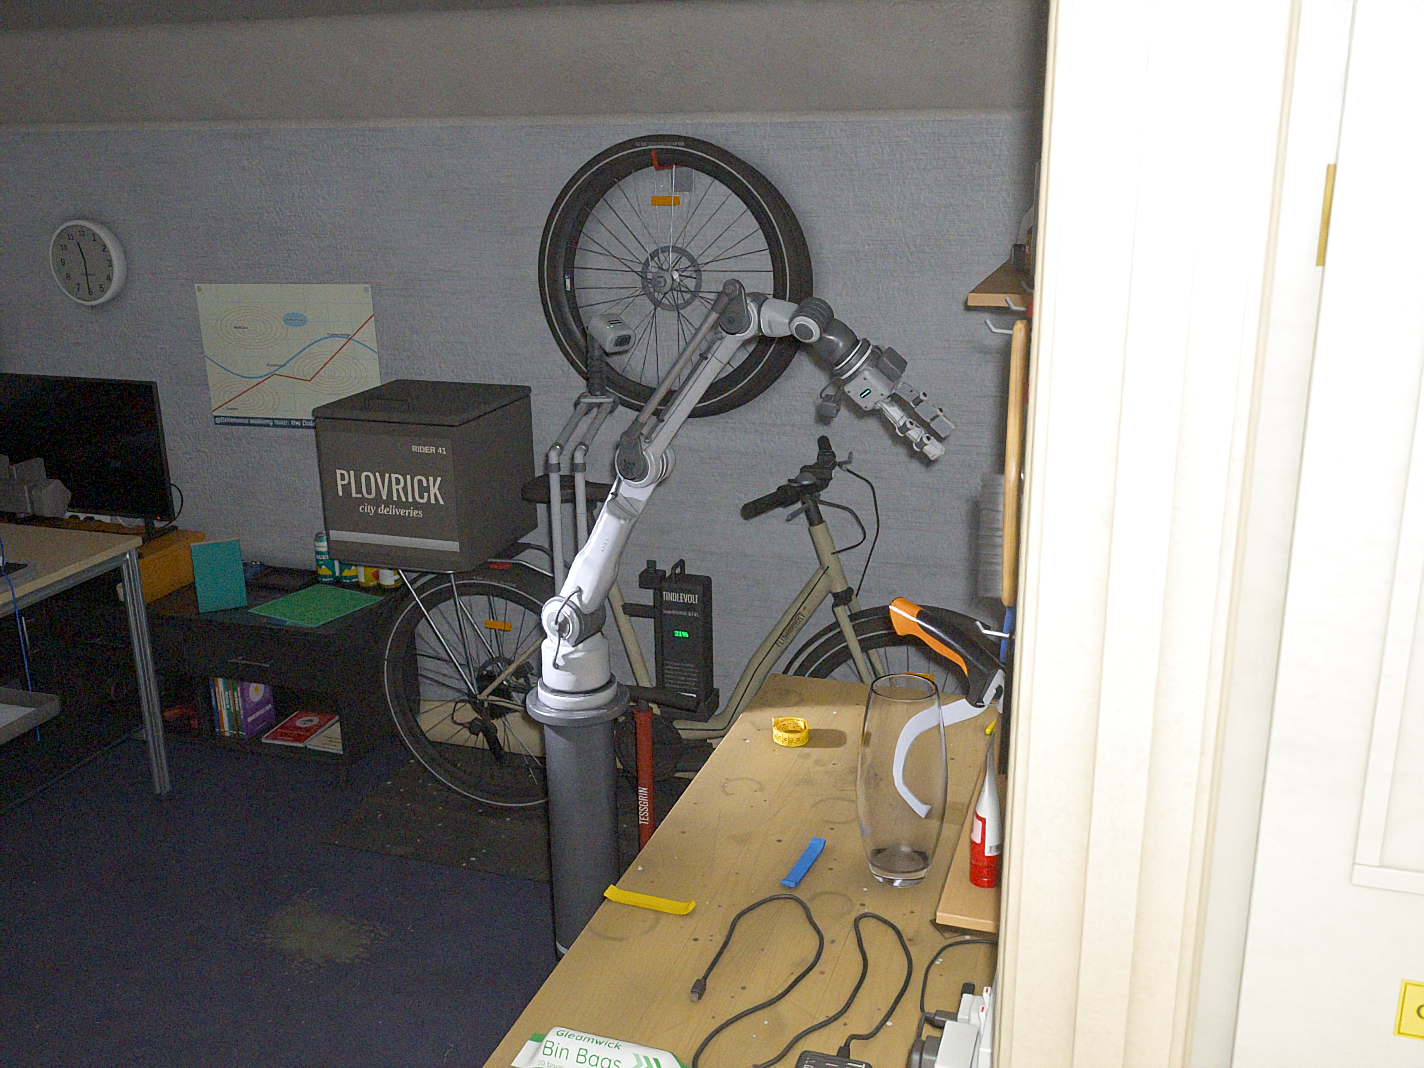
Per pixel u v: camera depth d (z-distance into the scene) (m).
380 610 3.830
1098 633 0.804
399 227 3.668
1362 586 0.856
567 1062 1.333
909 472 3.405
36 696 2.294
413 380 3.586
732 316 1.840
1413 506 0.830
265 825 3.632
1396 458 0.829
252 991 2.940
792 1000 1.483
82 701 4.080
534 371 3.661
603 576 2.103
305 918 3.204
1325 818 0.906
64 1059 2.735
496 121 3.490
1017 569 1.260
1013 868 0.873
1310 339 0.844
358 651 3.747
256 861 3.456
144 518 3.970
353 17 3.187
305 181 3.720
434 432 3.169
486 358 3.696
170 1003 2.904
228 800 3.769
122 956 3.070
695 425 3.555
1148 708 0.795
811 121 3.236
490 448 3.307
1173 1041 0.871
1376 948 0.920
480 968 3.007
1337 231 0.804
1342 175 0.795
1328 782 0.898
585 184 3.303
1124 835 0.823
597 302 3.545
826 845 1.796
